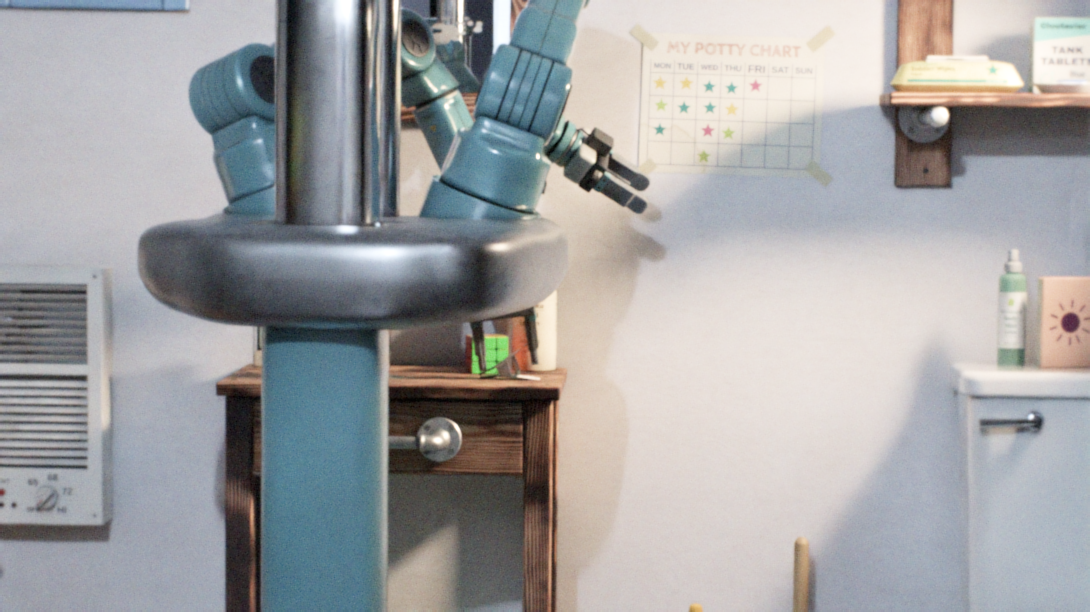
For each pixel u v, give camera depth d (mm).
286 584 3349
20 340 4163
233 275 3259
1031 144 4150
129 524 4251
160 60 4192
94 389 4158
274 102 3565
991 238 4164
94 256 4220
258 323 3282
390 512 4234
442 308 3249
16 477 4173
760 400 4197
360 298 3226
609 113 4171
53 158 4211
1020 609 4002
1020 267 4059
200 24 4185
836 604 4217
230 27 4184
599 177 4180
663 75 4162
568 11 3600
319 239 3239
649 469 4212
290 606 3349
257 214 3534
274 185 3539
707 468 4209
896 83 3986
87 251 4220
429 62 3835
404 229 3254
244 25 4183
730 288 4185
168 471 4242
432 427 3902
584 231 4187
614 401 4206
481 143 3464
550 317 4125
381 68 3531
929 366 4183
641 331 4196
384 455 3361
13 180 4216
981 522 3995
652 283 4189
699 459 4208
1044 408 3967
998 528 3990
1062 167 4151
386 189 3545
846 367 4188
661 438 4208
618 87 4168
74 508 4173
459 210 3466
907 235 4168
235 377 3981
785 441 4201
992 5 4136
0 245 4225
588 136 3972
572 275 4193
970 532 4014
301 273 3237
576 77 4169
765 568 4217
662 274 4188
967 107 4149
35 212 4218
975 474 3994
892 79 4150
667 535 4219
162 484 4244
